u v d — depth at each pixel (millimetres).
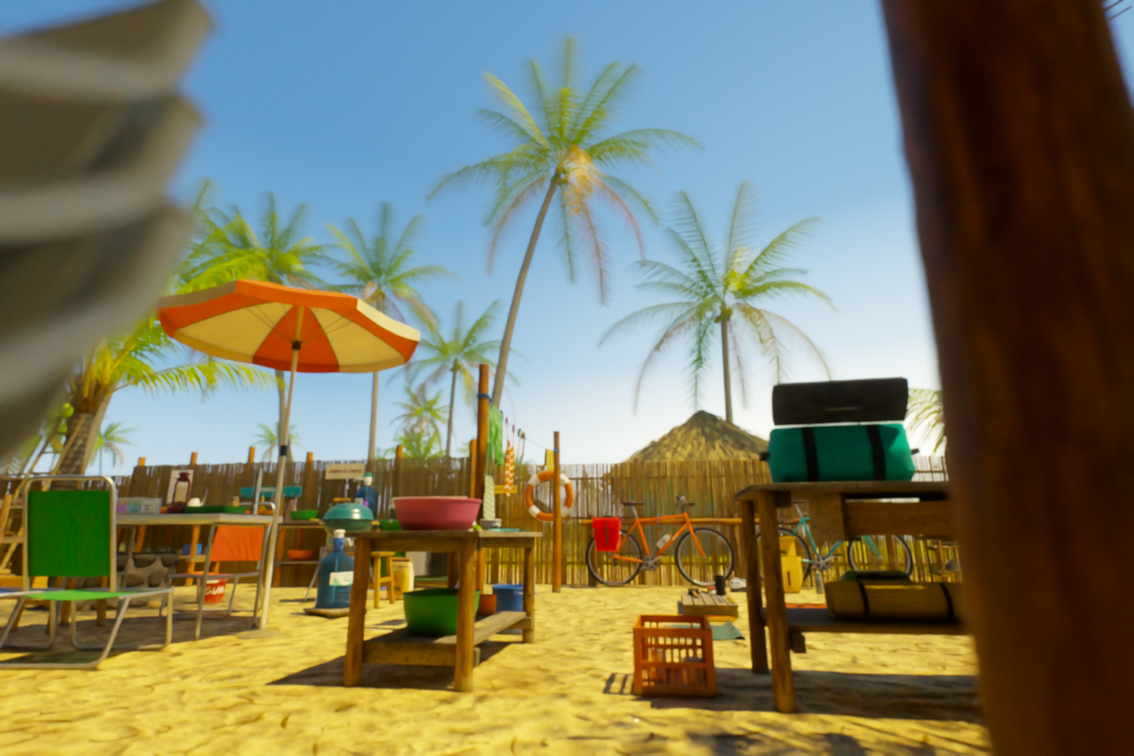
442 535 2409
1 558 7840
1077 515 414
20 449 316
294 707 2076
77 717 1986
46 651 3119
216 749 1670
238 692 2279
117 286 359
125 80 359
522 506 7676
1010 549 442
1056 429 433
